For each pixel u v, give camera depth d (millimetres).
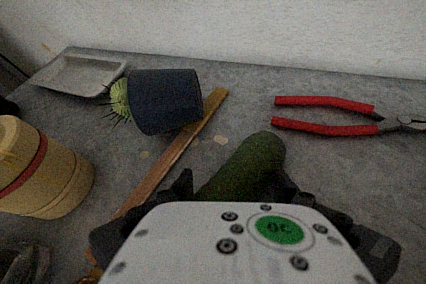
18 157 165
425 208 166
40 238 216
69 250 203
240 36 286
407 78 246
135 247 77
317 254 70
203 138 250
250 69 308
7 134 169
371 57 242
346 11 213
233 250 70
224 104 276
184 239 78
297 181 199
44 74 394
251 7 247
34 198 186
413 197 172
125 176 240
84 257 196
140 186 221
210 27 292
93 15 365
